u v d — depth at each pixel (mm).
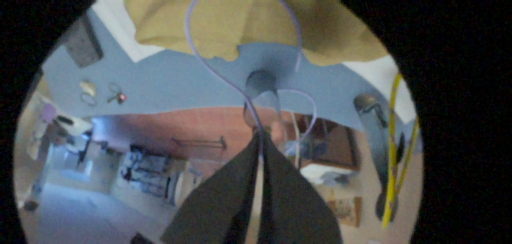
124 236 1942
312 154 738
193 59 101
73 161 2269
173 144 3050
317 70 72
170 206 4017
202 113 1557
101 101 164
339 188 858
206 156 3682
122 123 2036
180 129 2135
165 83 141
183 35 53
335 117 123
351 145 640
